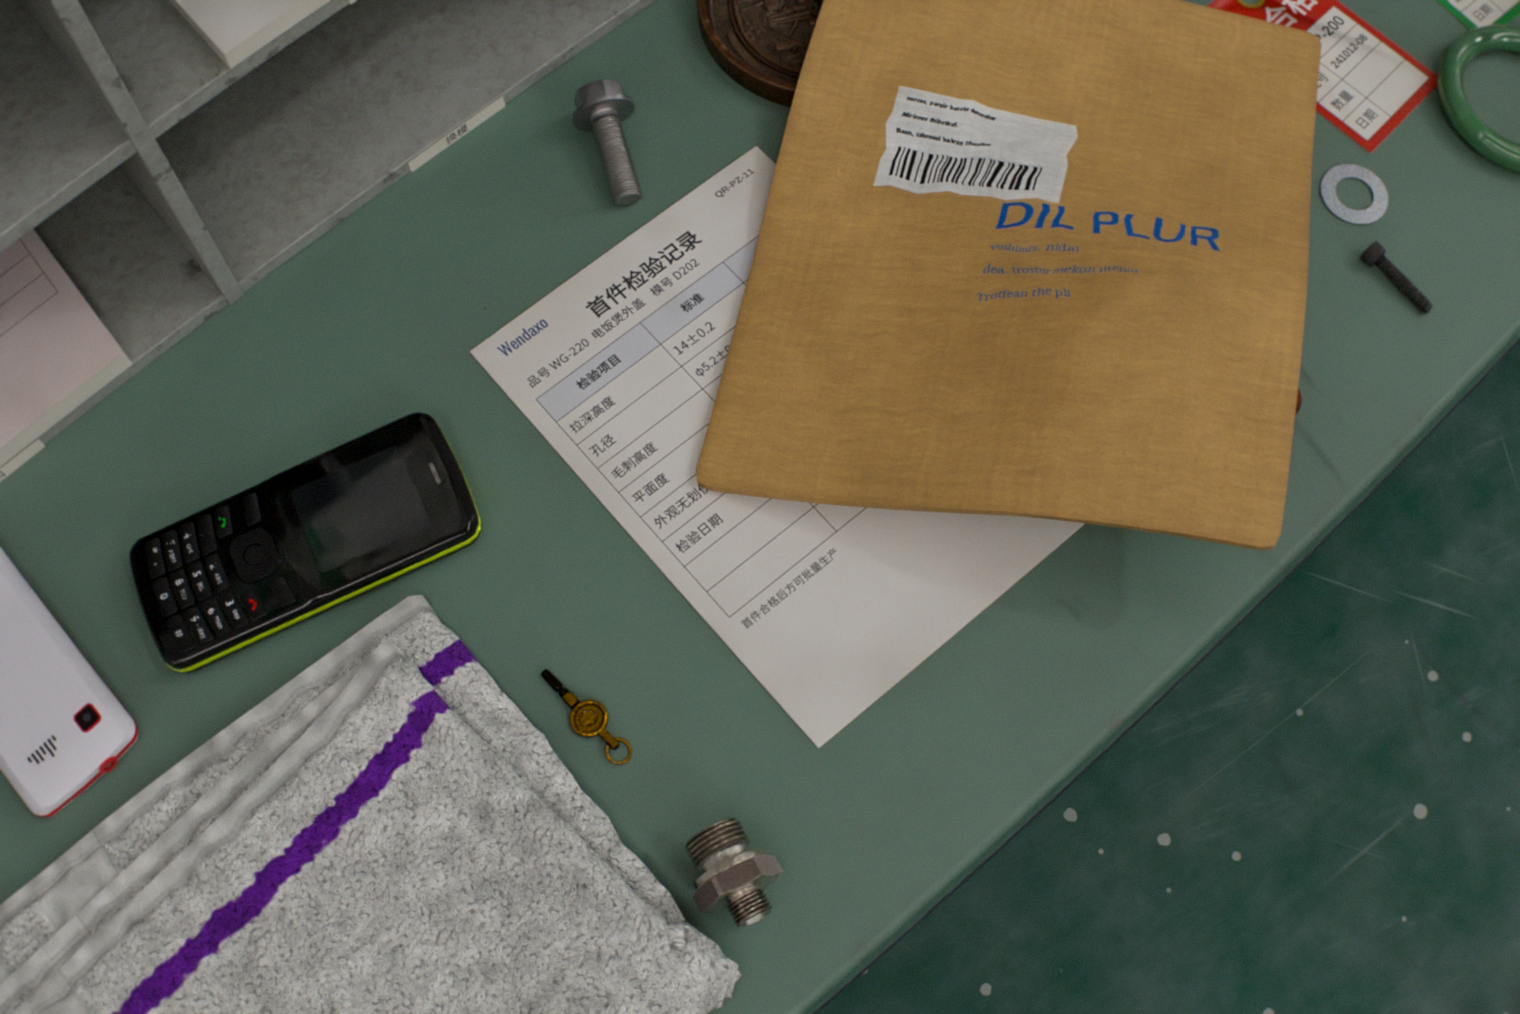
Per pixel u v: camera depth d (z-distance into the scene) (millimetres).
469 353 657
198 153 694
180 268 671
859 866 570
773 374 638
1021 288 618
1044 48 692
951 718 590
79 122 569
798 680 597
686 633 607
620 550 621
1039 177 653
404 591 618
